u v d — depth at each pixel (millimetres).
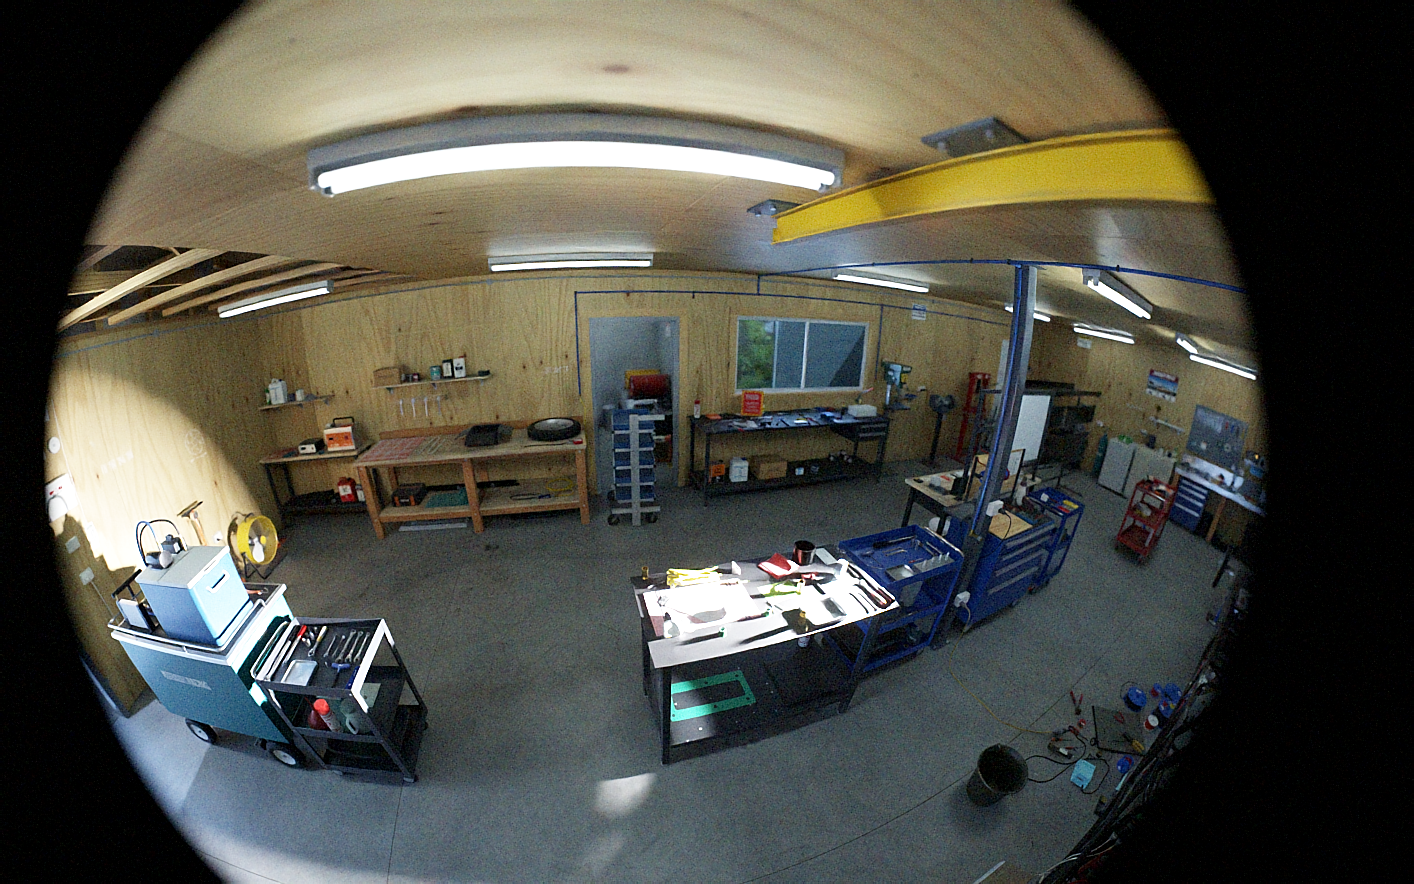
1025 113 388
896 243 1834
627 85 560
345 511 4258
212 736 1198
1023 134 457
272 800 1105
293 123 419
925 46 328
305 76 311
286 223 937
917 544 2255
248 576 2807
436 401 4145
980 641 2354
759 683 2075
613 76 526
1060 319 4455
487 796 1538
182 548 1179
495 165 724
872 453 5702
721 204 1435
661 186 1214
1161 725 1031
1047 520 2291
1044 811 1036
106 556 1207
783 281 4560
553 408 4475
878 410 5476
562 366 4346
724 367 4758
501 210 1400
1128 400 4241
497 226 1678
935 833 1188
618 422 4168
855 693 2148
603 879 1194
